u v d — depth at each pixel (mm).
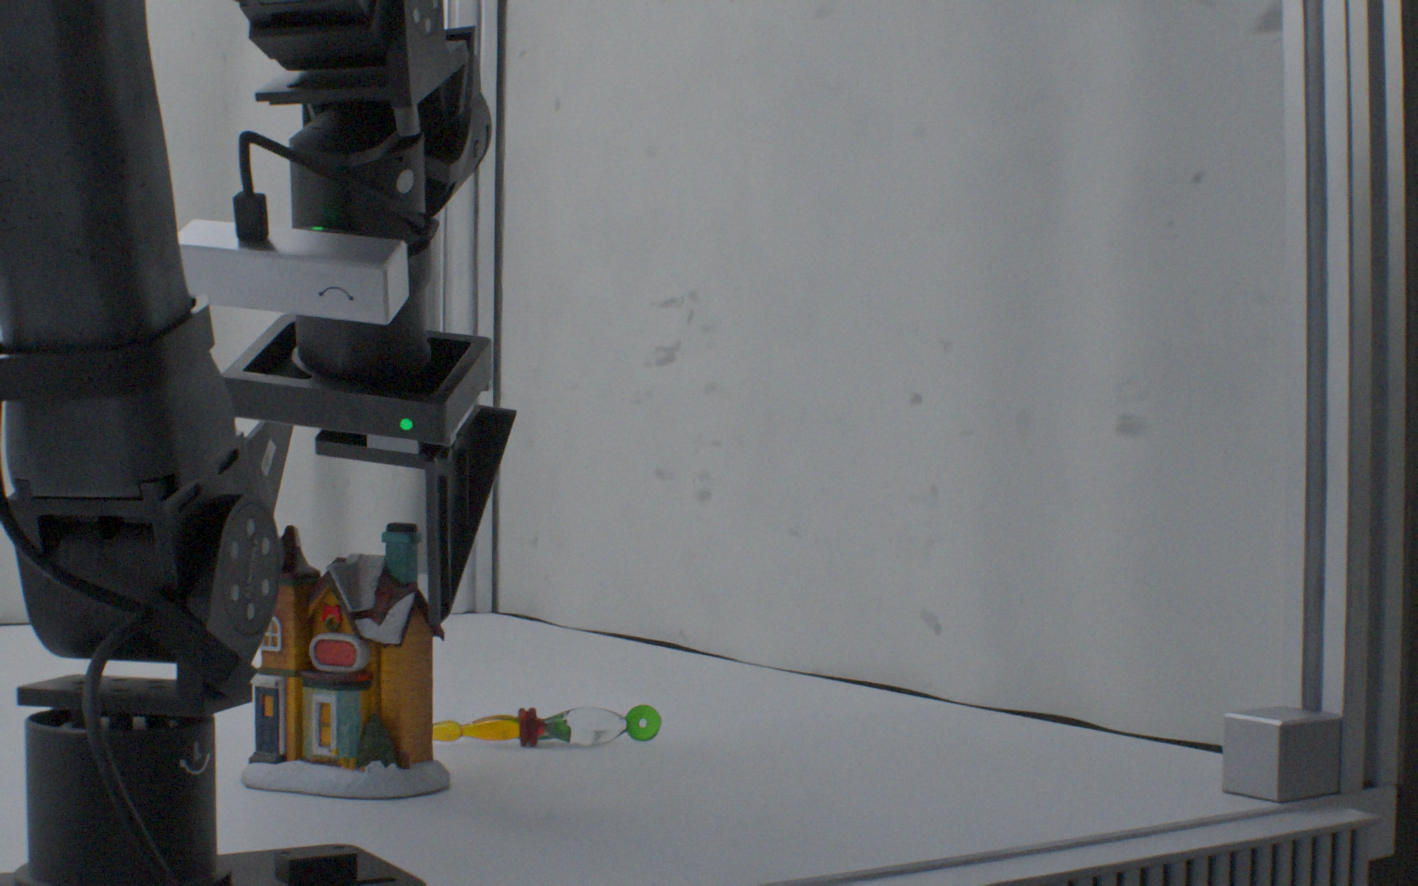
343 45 742
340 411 798
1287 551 859
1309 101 848
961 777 883
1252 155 952
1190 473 985
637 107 1492
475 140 851
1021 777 882
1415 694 1931
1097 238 1042
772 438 1302
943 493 1151
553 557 1592
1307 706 851
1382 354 842
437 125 817
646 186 1482
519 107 1669
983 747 969
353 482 1671
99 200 546
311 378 804
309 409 801
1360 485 831
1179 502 990
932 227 1163
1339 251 832
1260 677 950
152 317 568
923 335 1175
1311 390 849
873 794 841
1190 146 983
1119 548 1022
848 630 1245
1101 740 990
